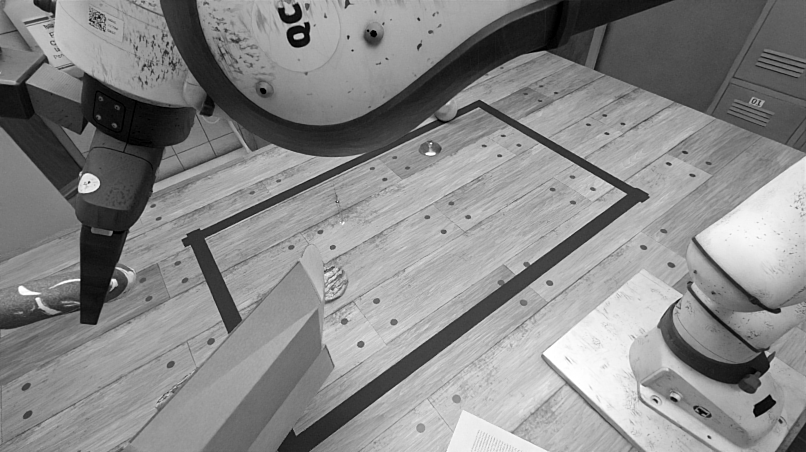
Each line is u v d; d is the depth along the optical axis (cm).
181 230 103.5
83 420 72.0
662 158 111.5
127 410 72.7
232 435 50.0
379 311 83.6
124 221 23.8
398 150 121.5
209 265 94.9
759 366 56.5
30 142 205.7
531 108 132.9
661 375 63.3
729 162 108.7
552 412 68.2
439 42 12.1
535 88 141.5
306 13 10.8
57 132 151.7
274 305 48.1
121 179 23.4
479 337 78.3
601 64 238.6
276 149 125.6
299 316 52.5
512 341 77.3
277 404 60.6
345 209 105.2
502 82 145.8
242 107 12.9
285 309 49.9
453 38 12.2
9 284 94.7
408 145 122.9
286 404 64.4
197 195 112.7
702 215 96.3
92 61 20.1
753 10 173.6
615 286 84.3
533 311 81.5
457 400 70.4
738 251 41.3
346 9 10.9
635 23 213.4
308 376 67.7
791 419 63.8
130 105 22.8
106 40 19.5
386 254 94.0
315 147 14.6
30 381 77.7
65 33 20.1
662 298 79.9
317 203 107.5
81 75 135.4
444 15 11.7
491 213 101.0
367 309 84.1
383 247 95.5
